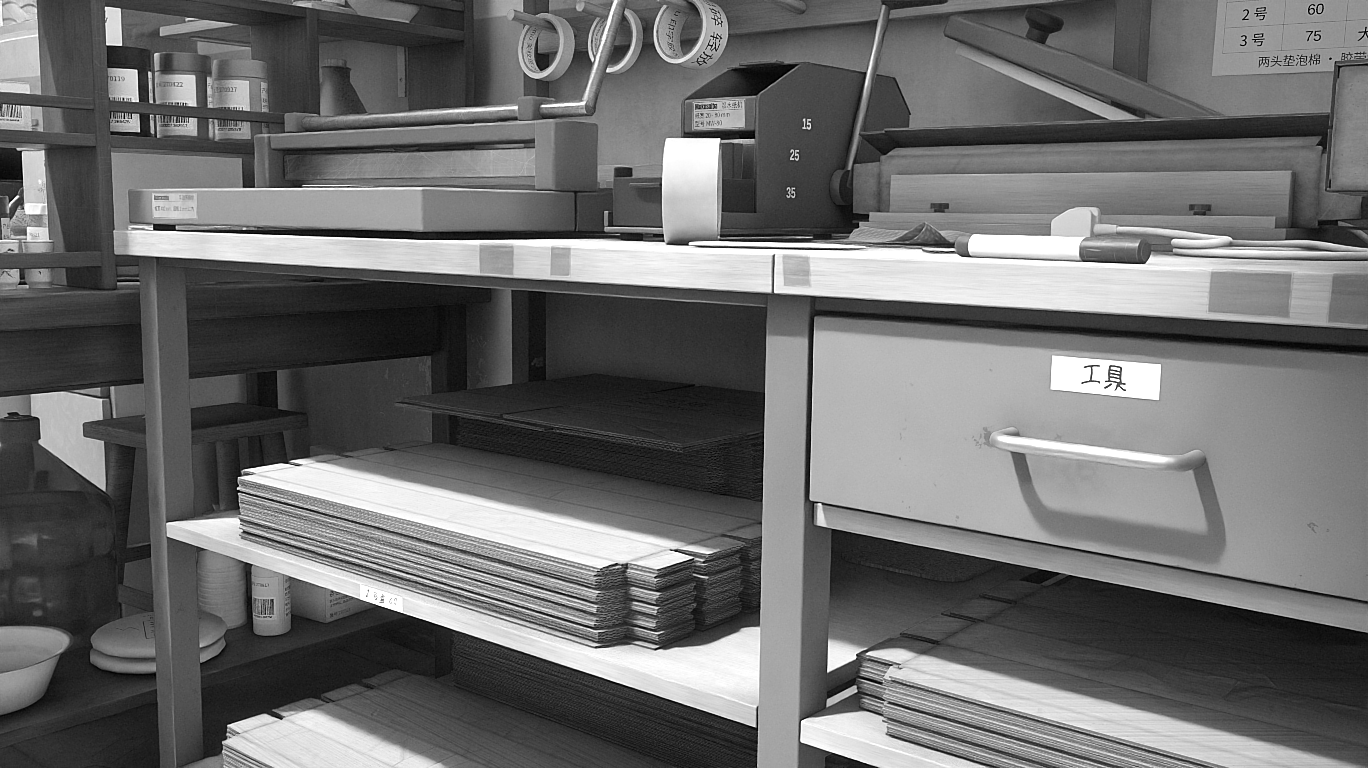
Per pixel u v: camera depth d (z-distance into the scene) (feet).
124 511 7.541
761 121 4.336
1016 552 2.867
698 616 3.941
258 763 5.033
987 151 4.296
